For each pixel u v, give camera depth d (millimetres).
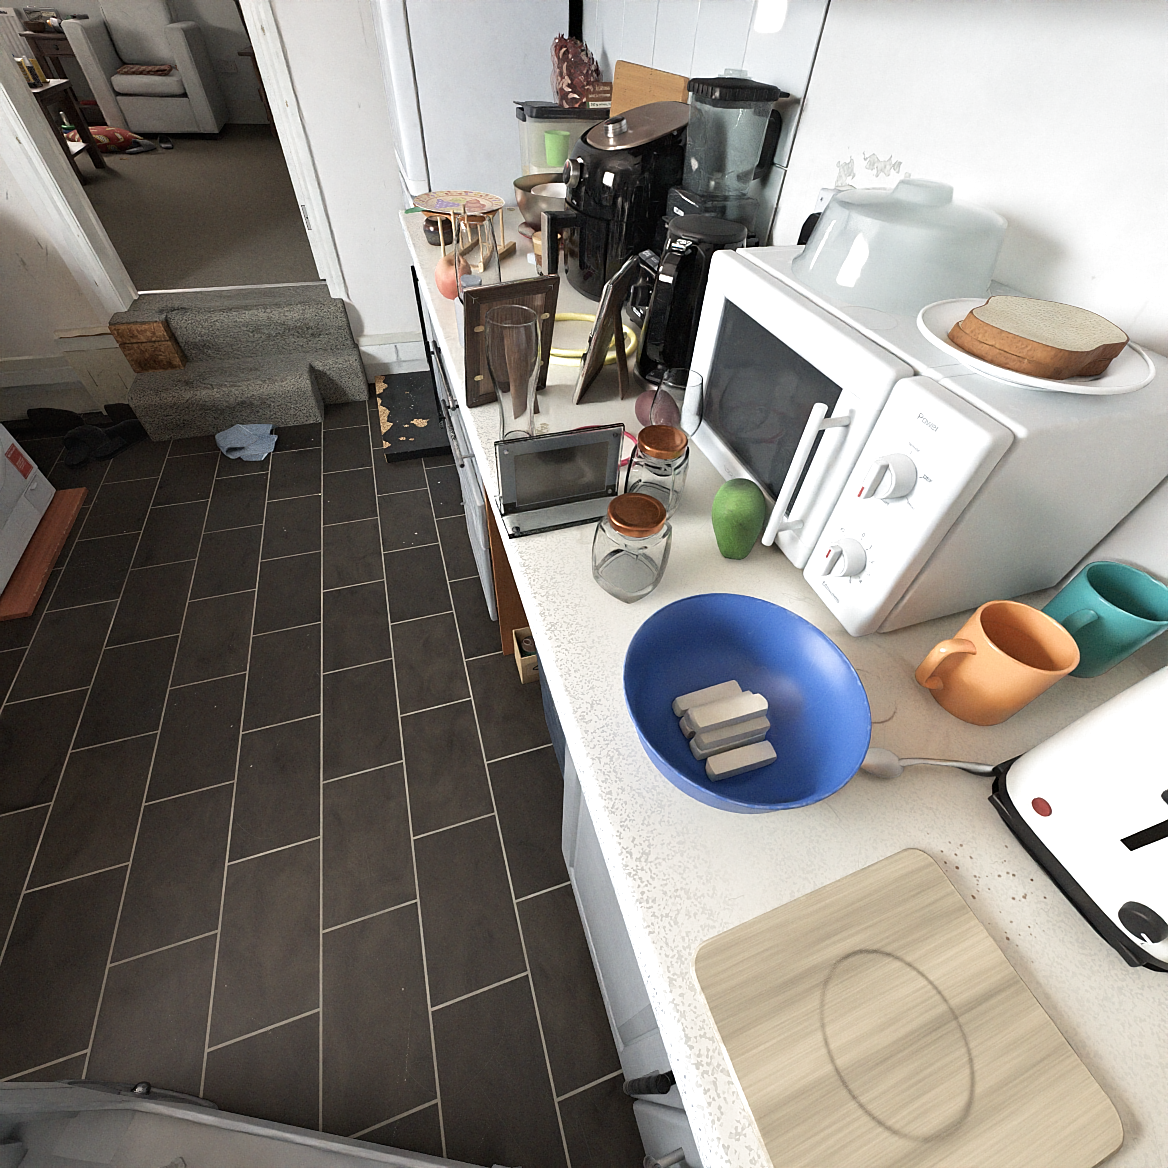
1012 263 622
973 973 378
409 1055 1016
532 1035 1044
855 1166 311
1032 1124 327
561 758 1294
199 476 2155
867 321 525
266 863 1224
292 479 2170
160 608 1699
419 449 2277
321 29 1841
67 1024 1022
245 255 2724
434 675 1582
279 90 1905
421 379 2687
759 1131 319
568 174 1058
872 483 457
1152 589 536
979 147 631
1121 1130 327
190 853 1231
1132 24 490
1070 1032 365
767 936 387
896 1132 322
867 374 477
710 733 468
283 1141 763
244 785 1340
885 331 510
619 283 780
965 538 480
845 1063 342
